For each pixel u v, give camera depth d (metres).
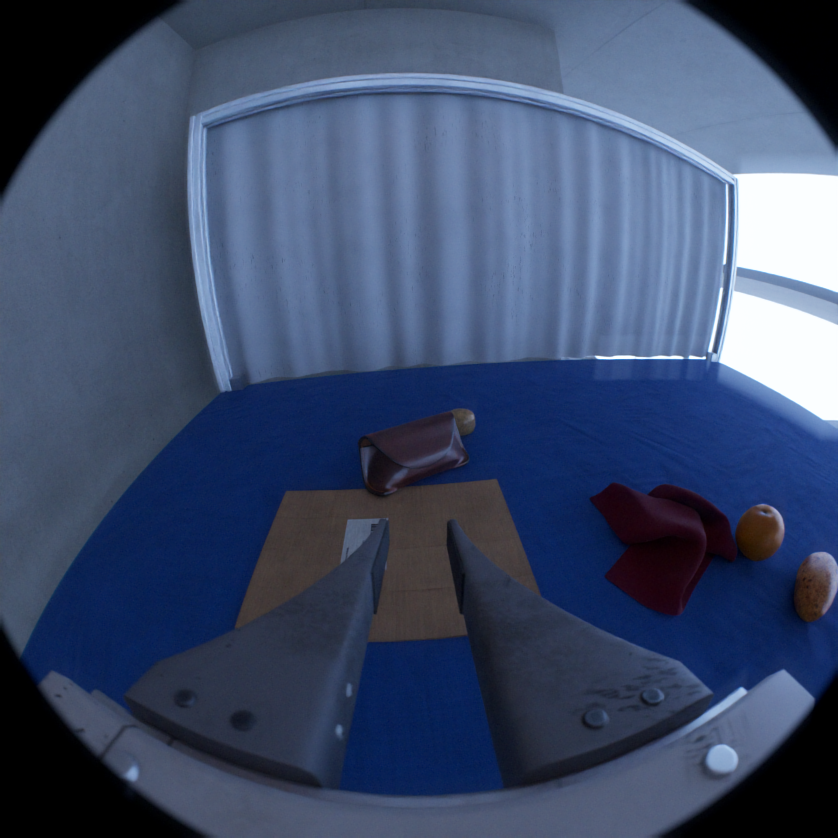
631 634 0.194
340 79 0.430
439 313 0.795
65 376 0.350
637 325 0.898
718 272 0.822
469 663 0.197
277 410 0.634
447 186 0.645
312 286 0.740
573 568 0.274
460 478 0.421
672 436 0.480
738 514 0.284
